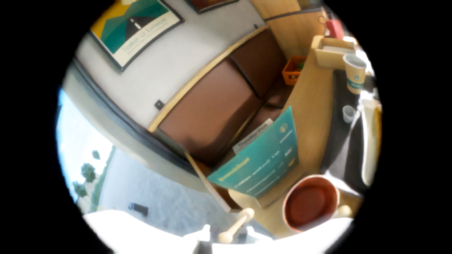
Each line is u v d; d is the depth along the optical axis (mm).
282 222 139
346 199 78
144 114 521
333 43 224
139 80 455
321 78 257
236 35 634
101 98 325
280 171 163
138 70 434
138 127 480
